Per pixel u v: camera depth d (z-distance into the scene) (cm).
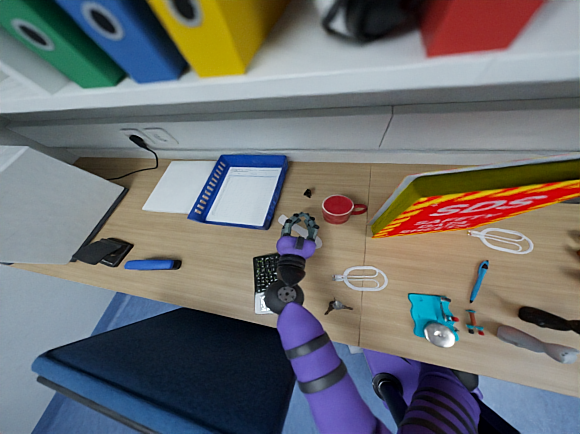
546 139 43.8
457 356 39.2
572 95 37.6
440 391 36.7
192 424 24.7
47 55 19.4
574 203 48.7
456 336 40.2
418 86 16.1
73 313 106.0
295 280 35.7
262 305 48.4
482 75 14.7
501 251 46.9
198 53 17.0
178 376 32.0
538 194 27.0
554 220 48.3
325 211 49.8
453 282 45.4
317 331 30.5
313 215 60.1
